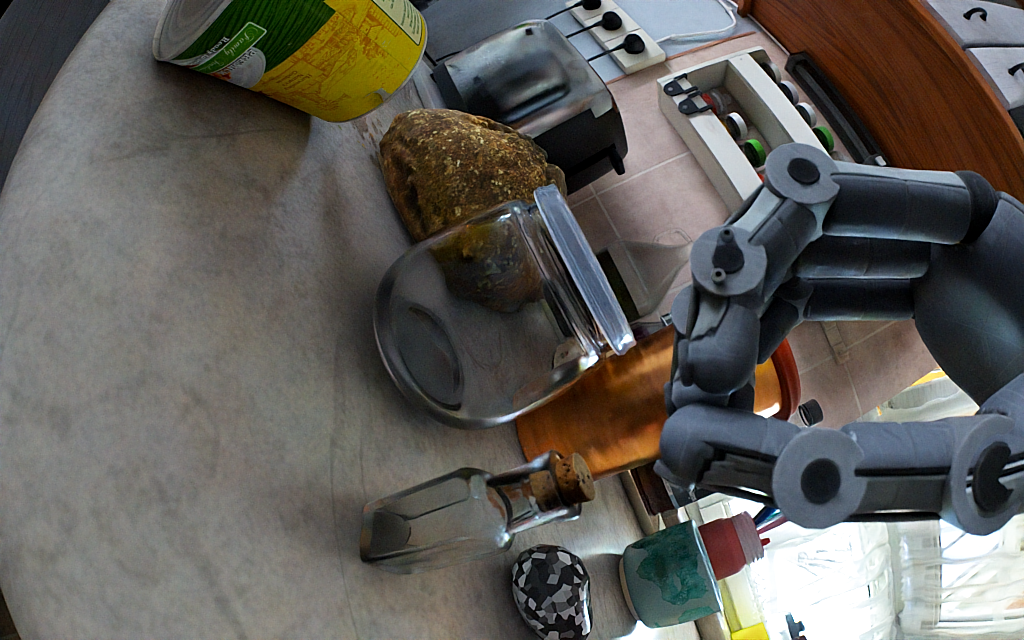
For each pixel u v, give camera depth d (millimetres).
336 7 81
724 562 433
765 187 69
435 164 183
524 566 144
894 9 197
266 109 117
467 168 186
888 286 84
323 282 126
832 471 53
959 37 138
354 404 118
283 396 92
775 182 64
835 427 499
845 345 493
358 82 122
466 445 173
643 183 576
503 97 376
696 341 69
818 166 60
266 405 85
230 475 68
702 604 243
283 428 88
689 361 70
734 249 66
